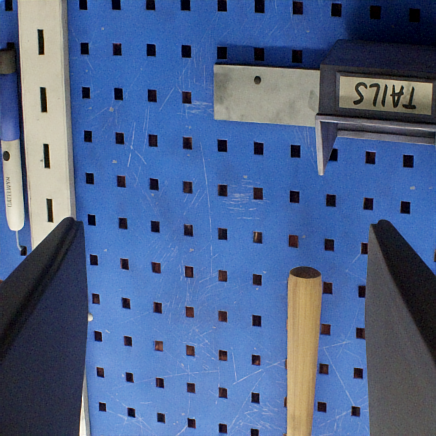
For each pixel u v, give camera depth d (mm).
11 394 70
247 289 783
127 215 797
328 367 833
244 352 803
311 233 749
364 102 535
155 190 781
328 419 797
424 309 75
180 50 736
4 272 859
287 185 743
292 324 720
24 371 74
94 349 852
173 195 777
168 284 805
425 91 521
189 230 837
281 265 766
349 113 540
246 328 795
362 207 728
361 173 720
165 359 831
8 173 798
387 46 646
